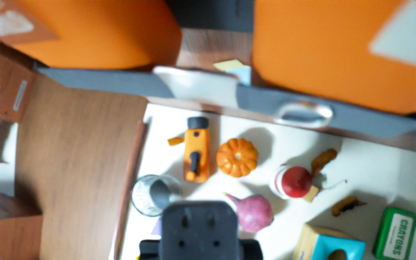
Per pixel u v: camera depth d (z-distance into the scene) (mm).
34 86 1646
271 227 430
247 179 460
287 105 113
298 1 57
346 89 89
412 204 369
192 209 126
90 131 1415
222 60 261
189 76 119
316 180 432
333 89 94
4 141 1500
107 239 1237
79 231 1282
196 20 162
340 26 56
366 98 91
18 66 1434
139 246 190
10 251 1054
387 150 409
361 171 414
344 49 64
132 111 1383
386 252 337
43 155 1463
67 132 1455
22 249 1147
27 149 1515
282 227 425
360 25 51
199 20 161
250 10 138
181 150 500
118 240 466
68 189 1360
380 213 384
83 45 107
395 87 71
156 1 118
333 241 301
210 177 476
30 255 1212
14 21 79
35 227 1274
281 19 69
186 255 121
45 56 126
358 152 424
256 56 112
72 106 1494
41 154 1470
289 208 431
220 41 222
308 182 324
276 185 391
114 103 1422
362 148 424
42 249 1308
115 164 1329
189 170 451
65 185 1371
